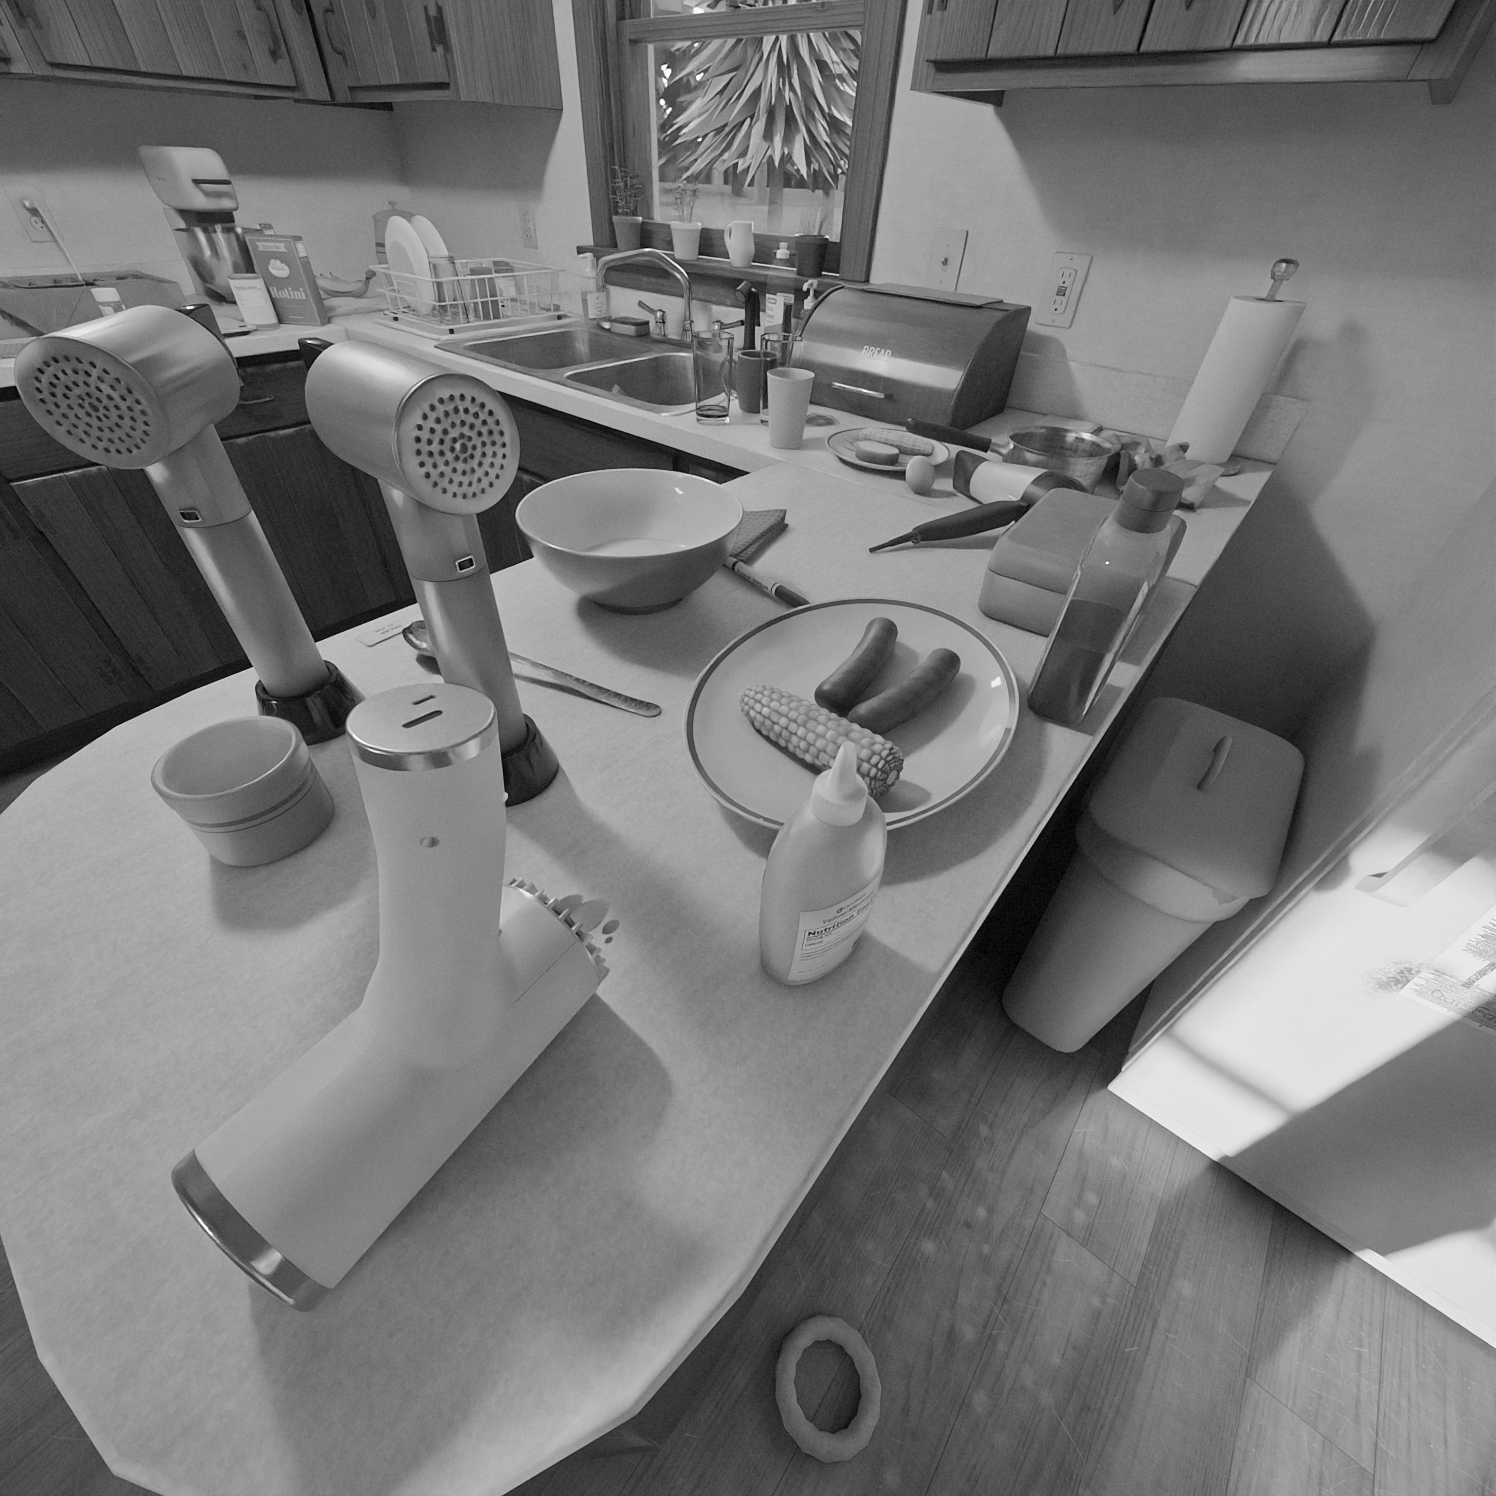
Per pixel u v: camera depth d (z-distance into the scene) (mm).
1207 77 800
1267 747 1035
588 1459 855
